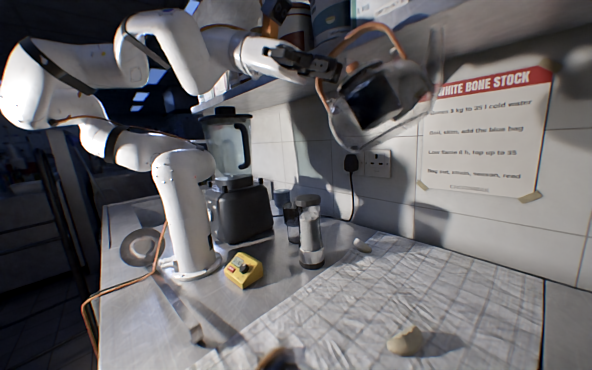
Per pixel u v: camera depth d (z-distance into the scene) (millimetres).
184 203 507
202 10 781
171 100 5576
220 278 529
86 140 498
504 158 464
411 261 533
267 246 665
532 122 424
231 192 679
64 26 2571
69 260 1178
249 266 506
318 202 508
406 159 620
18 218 1873
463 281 453
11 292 2019
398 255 563
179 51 380
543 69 401
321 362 316
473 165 506
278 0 364
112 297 492
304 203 499
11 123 5064
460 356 309
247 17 842
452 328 352
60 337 1481
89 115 491
